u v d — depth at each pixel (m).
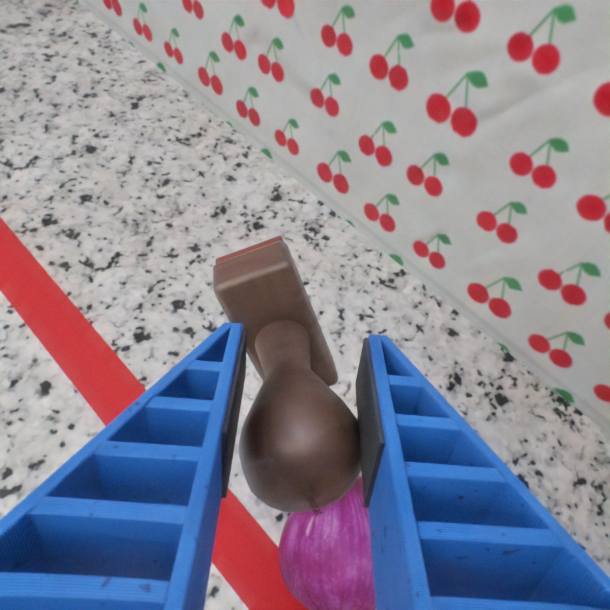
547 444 0.392
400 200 0.433
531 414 0.405
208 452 0.087
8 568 0.075
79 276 0.415
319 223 0.490
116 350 0.383
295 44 0.428
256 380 0.386
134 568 0.083
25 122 0.508
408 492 0.084
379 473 0.097
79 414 0.351
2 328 0.379
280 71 0.456
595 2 0.267
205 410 0.095
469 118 0.350
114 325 0.394
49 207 0.451
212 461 0.085
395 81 0.377
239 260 0.140
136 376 0.373
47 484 0.079
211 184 0.498
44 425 0.344
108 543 0.079
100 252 0.432
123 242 0.441
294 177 0.520
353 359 0.409
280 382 0.121
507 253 0.385
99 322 0.394
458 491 0.089
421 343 0.428
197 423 0.097
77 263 0.422
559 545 0.079
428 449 0.101
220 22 0.479
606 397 0.389
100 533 0.078
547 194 0.339
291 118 0.478
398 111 0.389
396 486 0.084
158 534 0.078
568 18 0.279
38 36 0.594
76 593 0.066
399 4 0.344
